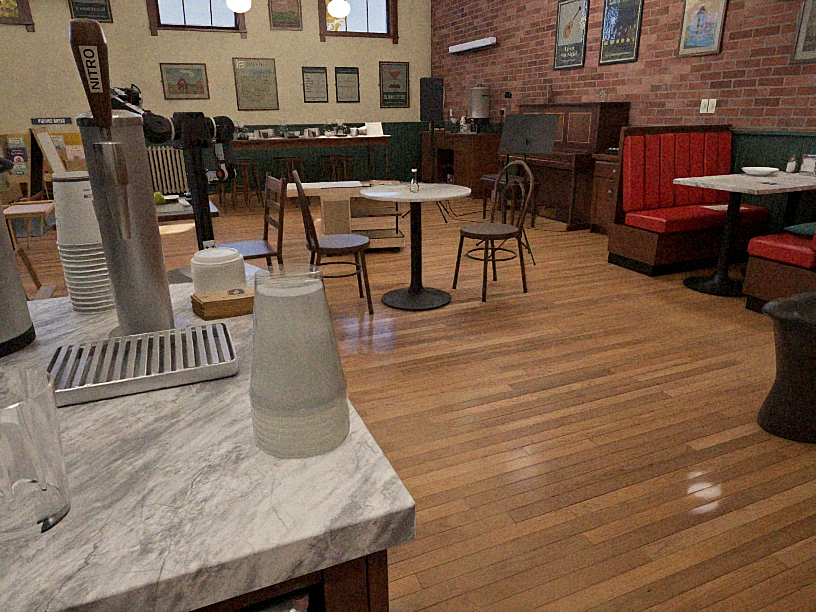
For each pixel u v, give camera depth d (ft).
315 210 24.049
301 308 1.631
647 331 10.555
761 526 5.618
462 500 6.051
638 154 14.093
